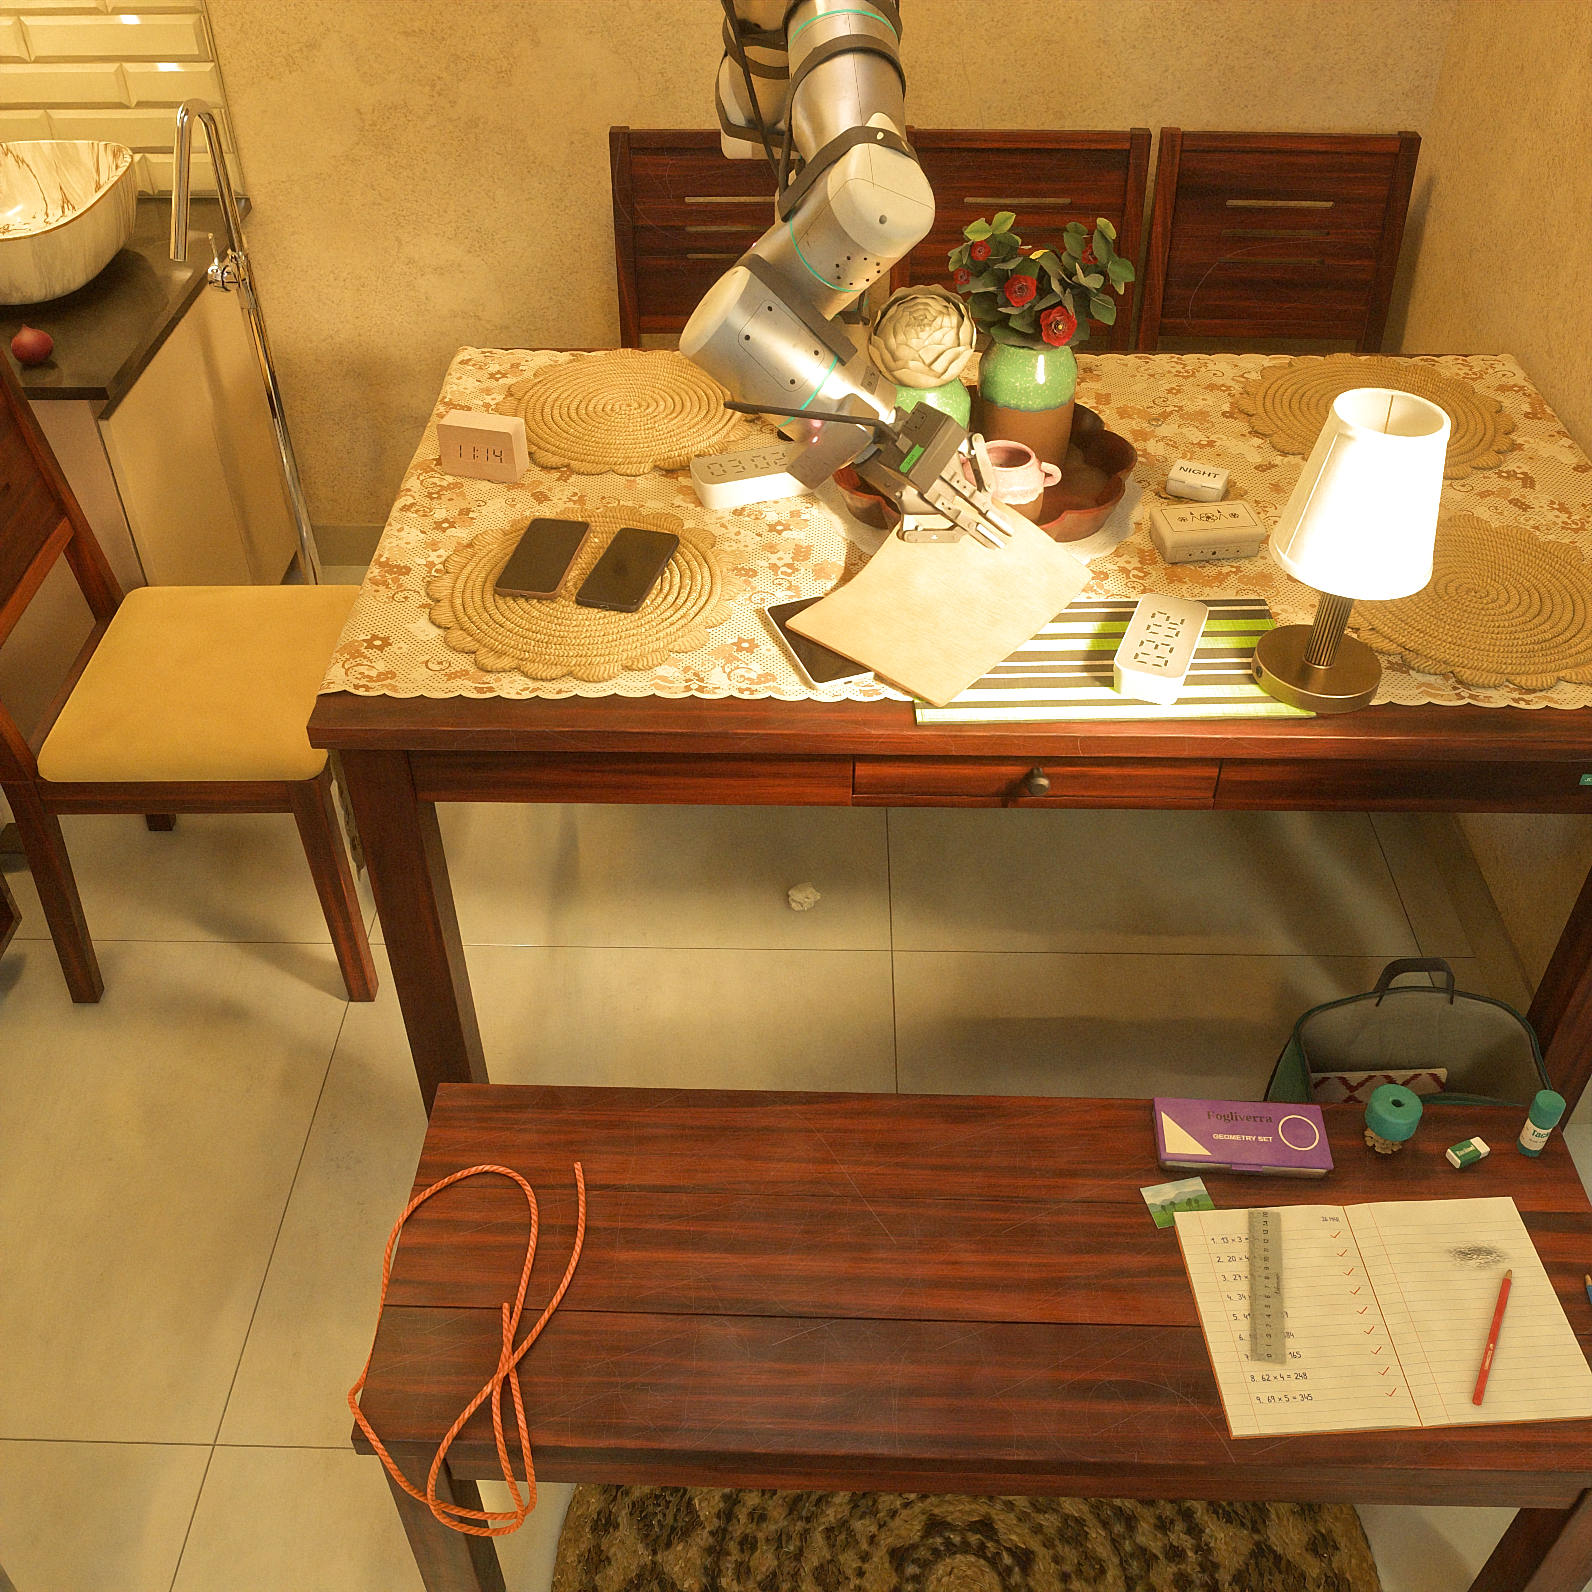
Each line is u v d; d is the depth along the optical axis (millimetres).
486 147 2714
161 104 2672
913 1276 1489
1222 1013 2328
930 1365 1420
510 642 1723
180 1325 1952
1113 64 2604
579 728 1624
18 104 2675
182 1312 1965
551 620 1755
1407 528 1494
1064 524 1852
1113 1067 2253
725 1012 2334
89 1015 2335
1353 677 1643
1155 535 1873
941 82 2629
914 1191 1561
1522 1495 1407
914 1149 1599
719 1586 1706
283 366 2983
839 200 1391
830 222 1406
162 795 2090
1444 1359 1414
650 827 2642
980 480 1586
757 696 1662
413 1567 1729
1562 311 2161
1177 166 2574
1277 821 2646
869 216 1381
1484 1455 1352
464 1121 1628
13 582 2102
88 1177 2118
